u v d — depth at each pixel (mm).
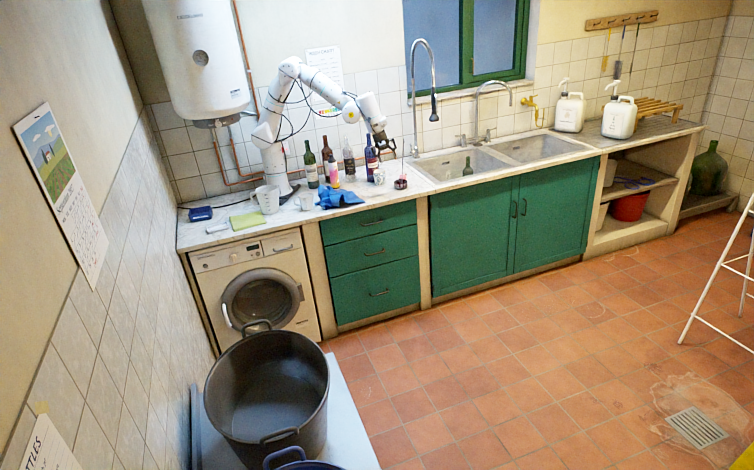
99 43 1852
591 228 3432
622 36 3408
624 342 2788
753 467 1956
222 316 2666
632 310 3031
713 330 2811
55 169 1029
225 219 2625
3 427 626
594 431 2282
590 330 2903
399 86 3036
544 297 3228
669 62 3718
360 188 2848
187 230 2544
